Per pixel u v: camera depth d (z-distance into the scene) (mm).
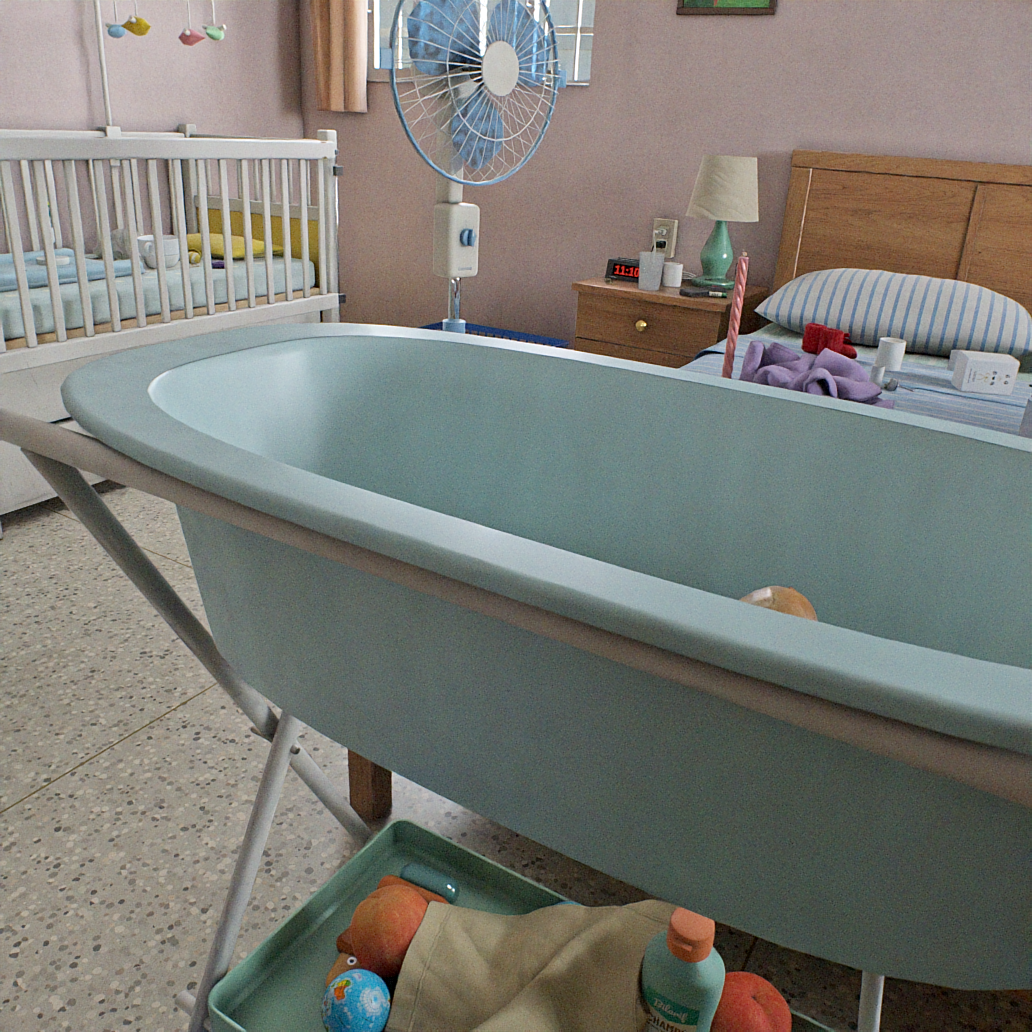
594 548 762
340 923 924
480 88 1579
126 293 2237
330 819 1285
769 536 679
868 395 1545
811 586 670
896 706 305
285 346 741
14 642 1665
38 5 2455
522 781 470
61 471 580
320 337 764
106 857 1193
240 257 2680
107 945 1064
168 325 2277
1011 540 577
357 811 1296
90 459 524
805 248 2564
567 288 3054
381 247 3414
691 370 1841
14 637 1681
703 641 333
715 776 400
